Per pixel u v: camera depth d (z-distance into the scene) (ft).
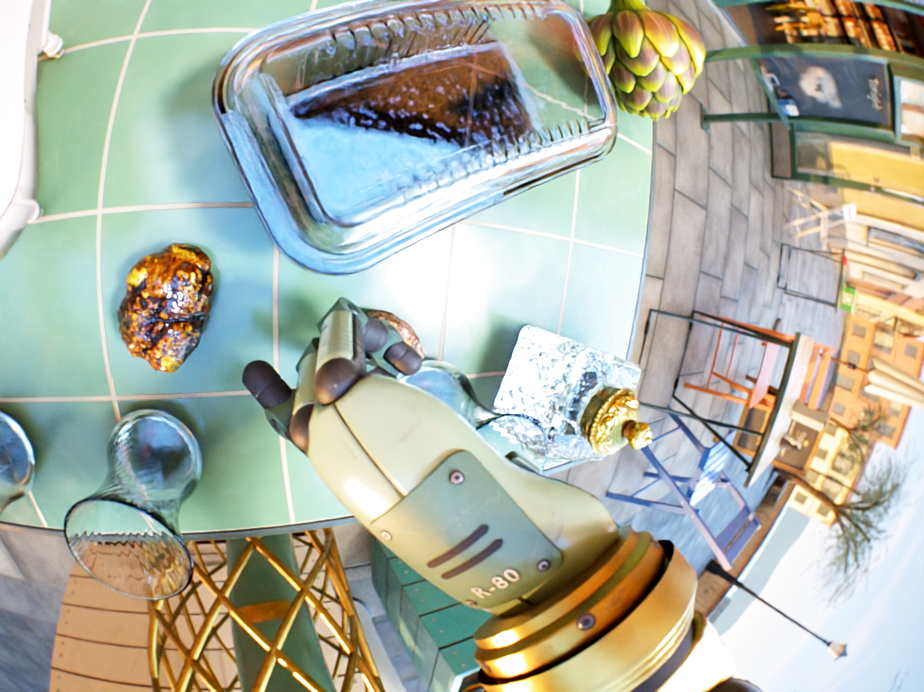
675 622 0.174
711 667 0.176
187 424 0.552
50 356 0.392
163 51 0.348
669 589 0.193
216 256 0.511
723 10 4.456
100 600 1.610
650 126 0.860
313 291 0.602
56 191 0.332
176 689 0.489
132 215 0.422
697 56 0.464
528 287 0.805
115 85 0.327
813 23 4.644
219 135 0.453
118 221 0.412
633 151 0.850
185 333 0.445
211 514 0.610
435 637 2.298
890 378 5.115
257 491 0.647
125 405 0.487
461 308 0.742
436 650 2.224
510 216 0.734
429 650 2.345
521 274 0.786
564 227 0.806
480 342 0.786
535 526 0.257
